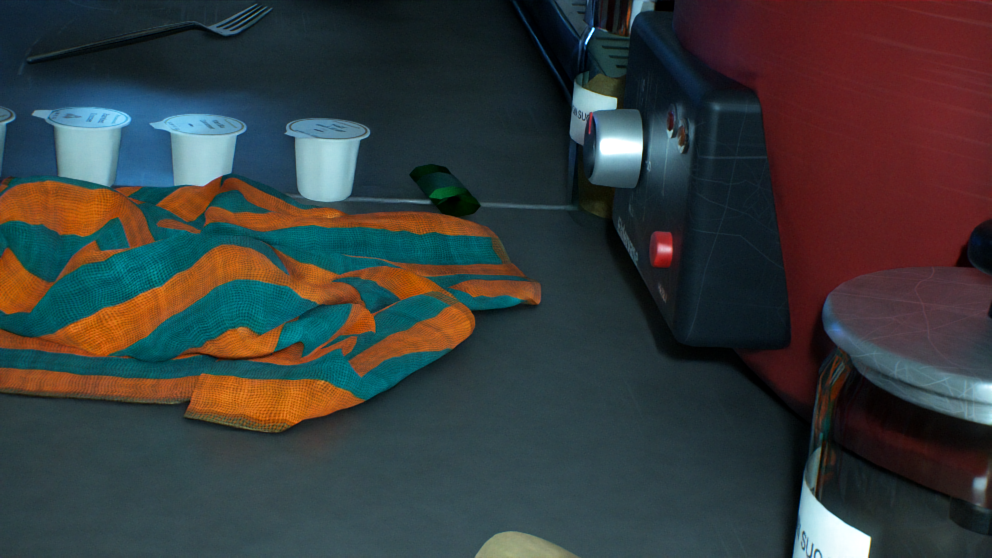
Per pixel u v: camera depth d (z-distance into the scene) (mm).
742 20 622
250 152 983
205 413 672
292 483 635
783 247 629
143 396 687
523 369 741
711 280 631
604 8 879
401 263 824
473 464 659
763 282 633
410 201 932
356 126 925
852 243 601
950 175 567
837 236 605
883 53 574
